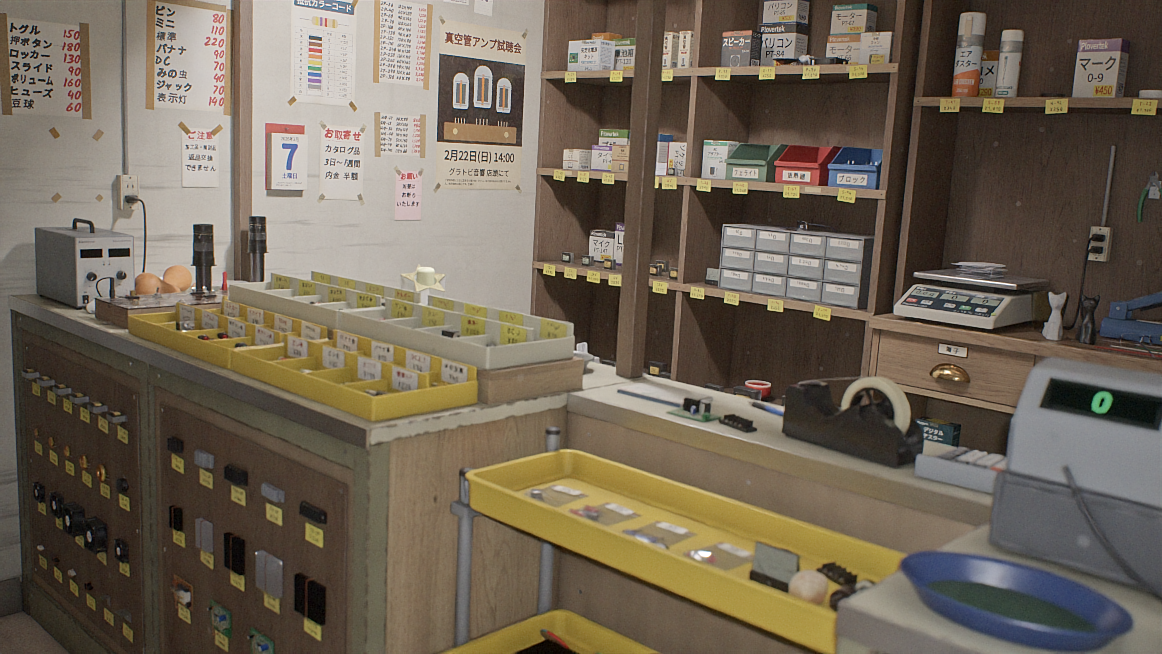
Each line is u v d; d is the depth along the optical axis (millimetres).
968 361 2491
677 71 3067
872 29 2894
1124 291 2541
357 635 1470
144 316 2000
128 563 2038
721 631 1510
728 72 2941
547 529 1363
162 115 2563
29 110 2338
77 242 2192
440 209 3249
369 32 2961
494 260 3448
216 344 1799
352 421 1437
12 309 2349
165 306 2070
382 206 3087
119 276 2255
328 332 1863
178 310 2036
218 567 1769
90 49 2415
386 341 1756
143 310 2038
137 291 2345
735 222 3279
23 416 2394
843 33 2906
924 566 973
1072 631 873
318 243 2947
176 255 2646
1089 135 2566
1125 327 2446
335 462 1476
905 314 2585
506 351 1605
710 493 1445
